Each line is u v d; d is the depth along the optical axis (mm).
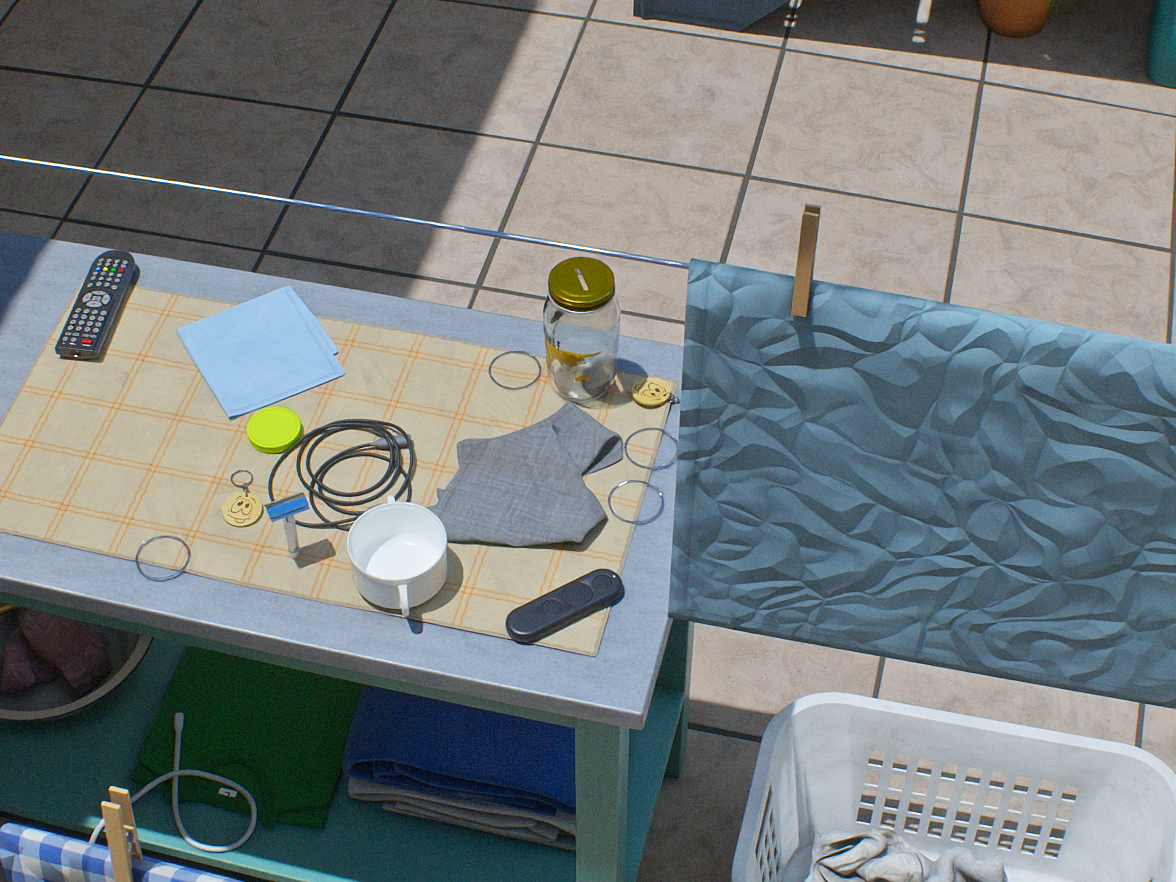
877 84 4028
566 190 3813
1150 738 2988
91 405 2357
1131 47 4123
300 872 2598
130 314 2456
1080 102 3997
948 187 3819
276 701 2767
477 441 2312
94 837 2632
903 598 1486
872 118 3956
